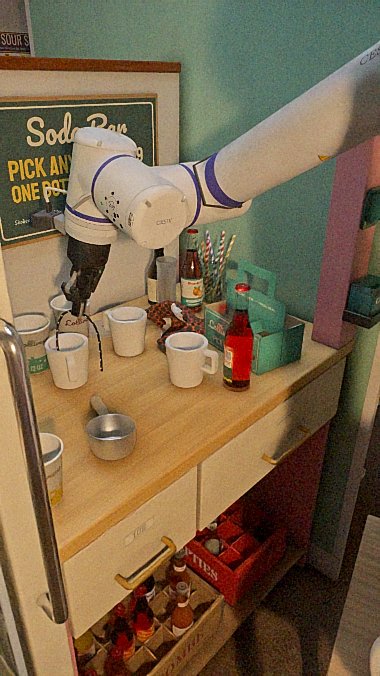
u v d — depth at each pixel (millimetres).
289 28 1154
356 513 1942
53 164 1183
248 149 674
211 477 989
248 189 719
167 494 891
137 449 901
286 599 1620
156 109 1352
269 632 1524
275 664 1441
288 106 620
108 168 746
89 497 798
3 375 473
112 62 1213
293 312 1419
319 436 1463
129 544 855
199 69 1360
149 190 694
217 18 1272
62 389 1067
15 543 557
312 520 1626
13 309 1247
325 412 1332
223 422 974
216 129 1389
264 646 1486
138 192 699
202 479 966
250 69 1256
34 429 457
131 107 1290
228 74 1304
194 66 1368
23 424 449
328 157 619
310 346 1251
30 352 1085
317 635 1517
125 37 1503
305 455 1528
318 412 1295
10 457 512
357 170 1052
